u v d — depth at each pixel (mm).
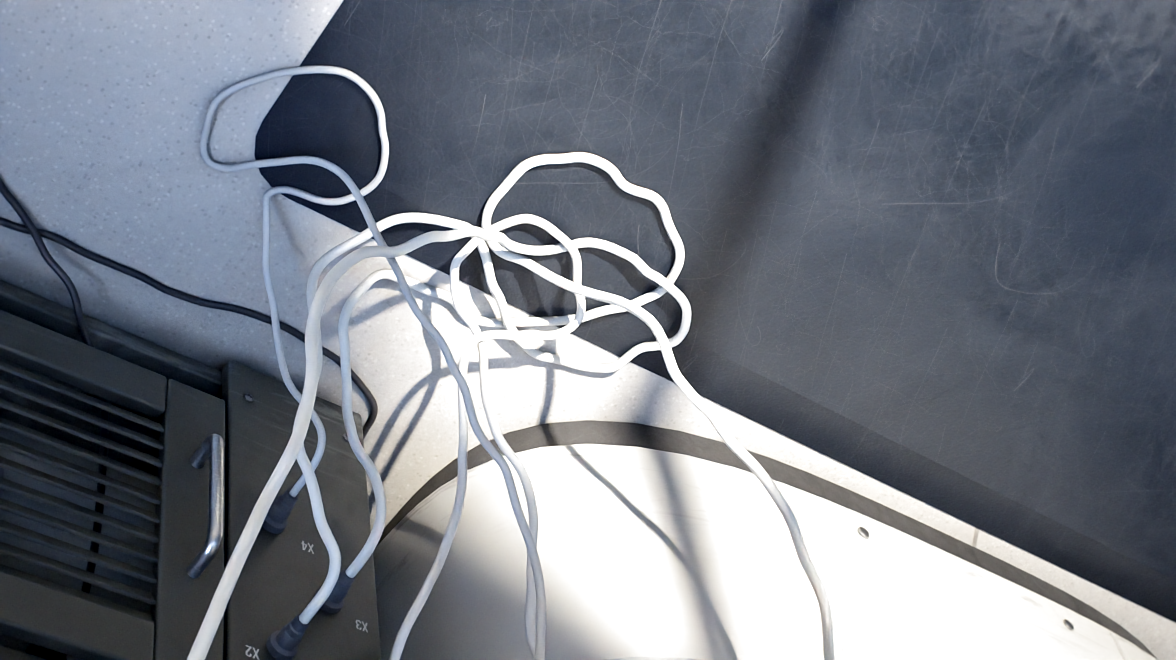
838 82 1337
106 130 1281
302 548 1287
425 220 1350
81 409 1391
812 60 1322
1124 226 1470
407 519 1482
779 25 1298
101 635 1103
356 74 1270
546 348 1472
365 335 1434
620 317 1451
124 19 1228
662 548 1386
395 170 1326
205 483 1270
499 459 1097
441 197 1347
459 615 1359
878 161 1389
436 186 1340
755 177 1381
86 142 1284
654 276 1405
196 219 1340
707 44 1299
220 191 1328
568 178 1354
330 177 1325
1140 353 1564
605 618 1316
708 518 1437
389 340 1441
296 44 1261
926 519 1674
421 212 1354
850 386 1535
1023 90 1368
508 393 1496
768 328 1480
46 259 1318
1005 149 1401
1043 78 1364
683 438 1541
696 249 1416
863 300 1476
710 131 1347
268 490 927
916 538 1607
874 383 1537
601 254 1404
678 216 1393
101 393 1284
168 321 1395
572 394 1508
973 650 1511
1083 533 1703
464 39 1265
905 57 1333
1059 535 1704
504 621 1330
